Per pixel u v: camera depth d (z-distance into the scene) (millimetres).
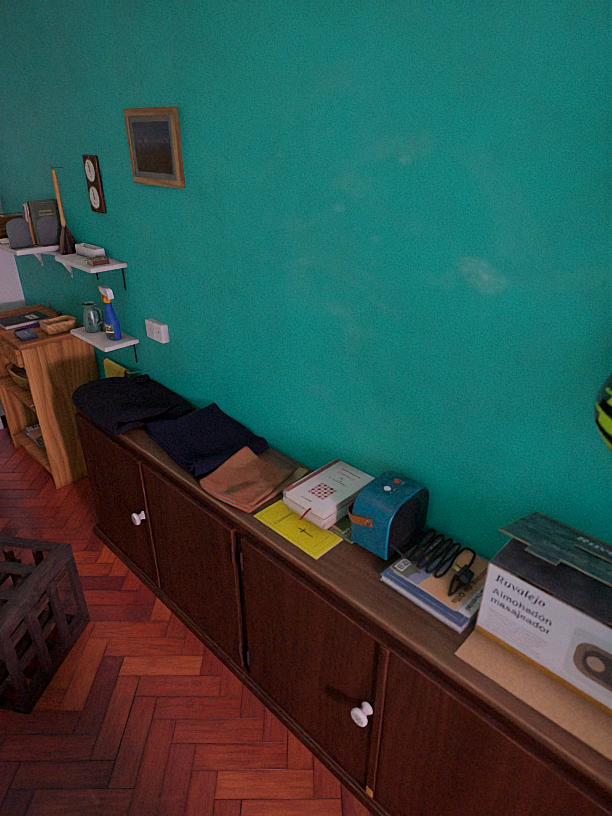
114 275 2315
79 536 2484
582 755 940
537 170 992
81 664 1889
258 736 1666
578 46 886
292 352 1651
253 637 1667
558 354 1076
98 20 1797
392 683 1224
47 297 2962
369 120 1203
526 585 1035
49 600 1813
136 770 1577
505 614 1096
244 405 1934
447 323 1232
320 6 1197
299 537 1436
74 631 1953
